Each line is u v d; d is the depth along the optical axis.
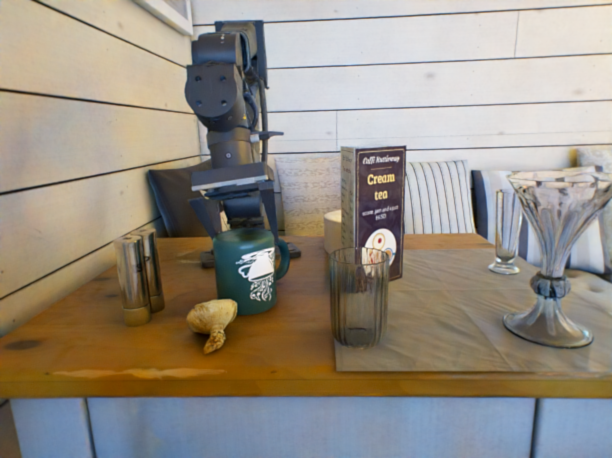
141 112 1.052
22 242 0.640
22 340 0.487
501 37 1.387
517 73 1.412
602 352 0.426
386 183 0.588
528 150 1.470
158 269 0.547
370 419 0.468
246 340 0.470
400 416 0.465
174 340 0.475
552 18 1.366
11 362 0.441
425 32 1.396
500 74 1.415
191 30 1.360
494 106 1.441
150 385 0.418
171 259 0.782
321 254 0.786
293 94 1.468
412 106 1.455
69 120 0.760
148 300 0.523
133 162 1.004
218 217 0.583
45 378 0.422
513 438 0.466
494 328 0.480
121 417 0.479
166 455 0.490
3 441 0.601
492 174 1.443
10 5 0.626
